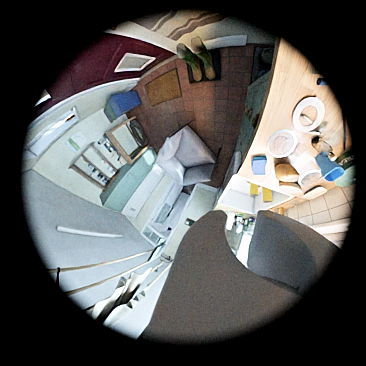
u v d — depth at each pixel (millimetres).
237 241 907
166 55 292
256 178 349
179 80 590
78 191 850
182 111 983
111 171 1610
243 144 495
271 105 106
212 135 1125
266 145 206
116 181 1533
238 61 227
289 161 175
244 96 489
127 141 1788
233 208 831
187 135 862
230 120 804
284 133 123
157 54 257
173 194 2997
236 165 471
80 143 724
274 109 108
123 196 1663
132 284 150
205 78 493
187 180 1242
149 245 1518
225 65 307
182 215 2042
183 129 829
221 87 522
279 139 158
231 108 674
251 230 724
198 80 523
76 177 787
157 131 1551
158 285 511
